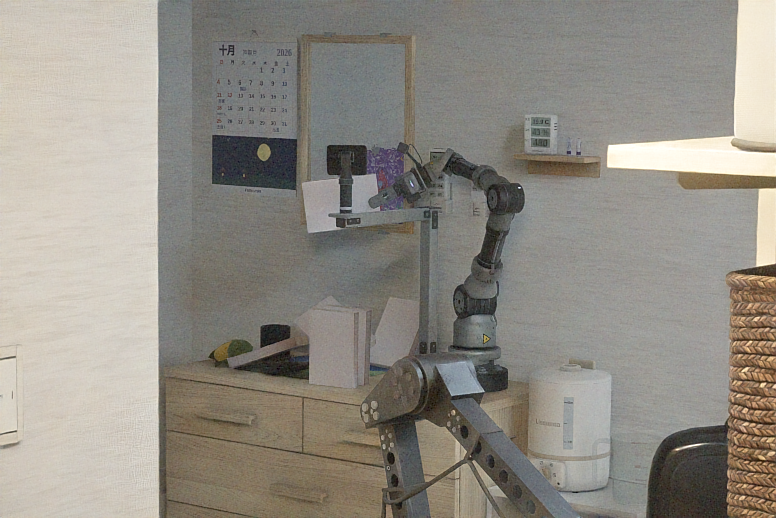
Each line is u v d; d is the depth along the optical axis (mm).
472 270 4928
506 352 5160
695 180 1687
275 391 5053
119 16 2661
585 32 4939
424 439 4788
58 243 2605
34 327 2582
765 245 2049
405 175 5065
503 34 5084
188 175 5755
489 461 2262
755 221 4704
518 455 2234
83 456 2670
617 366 4963
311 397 4983
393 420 2372
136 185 2711
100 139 2651
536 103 5042
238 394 5134
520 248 5107
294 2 5485
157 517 2794
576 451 4772
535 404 4810
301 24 5476
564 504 2177
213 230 5734
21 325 2564
